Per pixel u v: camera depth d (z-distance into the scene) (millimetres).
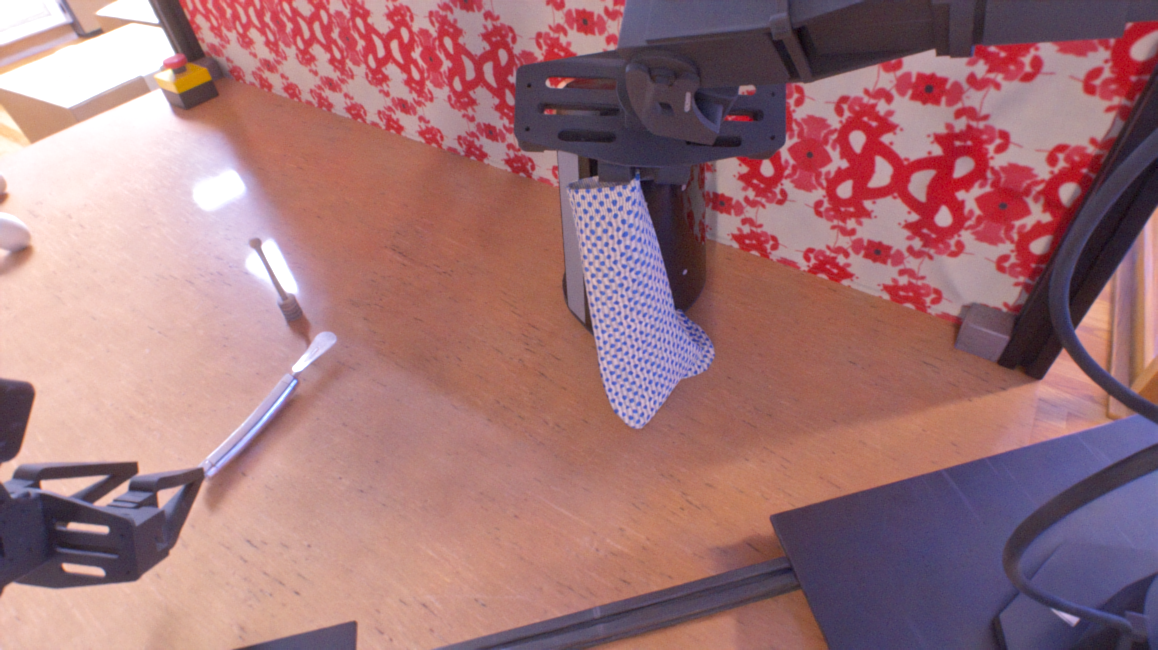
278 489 537
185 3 1125
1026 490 472
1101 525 448
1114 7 158
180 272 766
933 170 556
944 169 549
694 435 556
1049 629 392
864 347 620
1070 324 248
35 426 600
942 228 584
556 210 818
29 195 926
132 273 770
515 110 340
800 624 437
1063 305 245
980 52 479
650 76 237
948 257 598
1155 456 172
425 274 738
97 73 1873
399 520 511
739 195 694
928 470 518
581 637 419
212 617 460
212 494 536
